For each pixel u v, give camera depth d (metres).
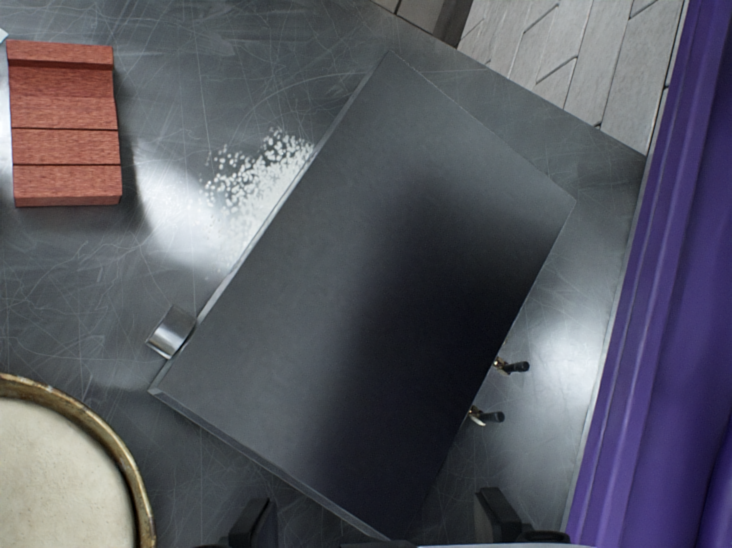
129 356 0.546
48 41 0.566
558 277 0.689
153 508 0.533
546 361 0.669
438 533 0.604
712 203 0.406
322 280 0.545
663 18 0.912
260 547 0.197
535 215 0.621
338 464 0.524
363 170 0.573
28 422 0.500
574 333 0.684
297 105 0.629
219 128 0.601
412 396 0.553
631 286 0.380
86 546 0.502
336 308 0.545
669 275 0.368
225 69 0.612
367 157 0.576
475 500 0.225
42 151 0.525
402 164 0.585
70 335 0.534
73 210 0.550
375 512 0.527
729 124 0.421
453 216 0.593
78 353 0.534
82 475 0.507
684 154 0.387
